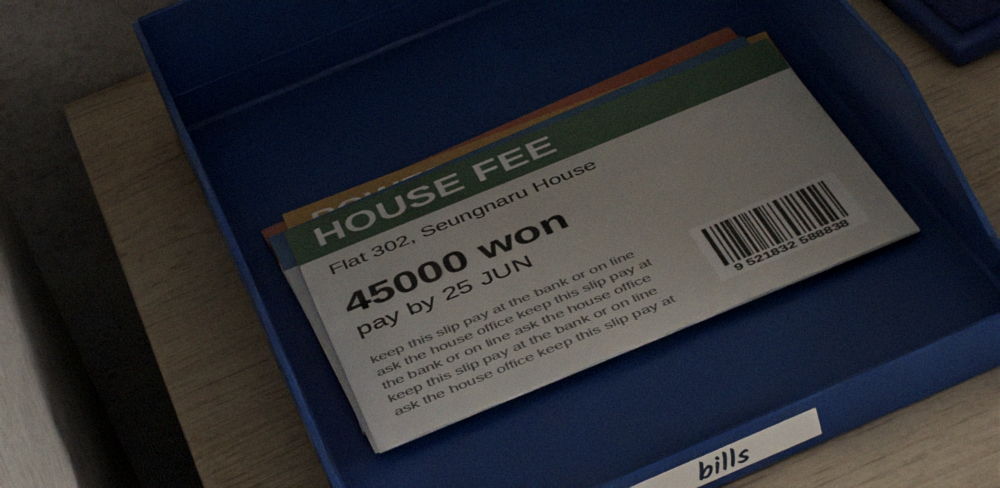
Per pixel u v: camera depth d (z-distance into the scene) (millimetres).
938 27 1043
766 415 880
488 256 1009
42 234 1230
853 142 1013
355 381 971
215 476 964
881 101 983
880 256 957
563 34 1123
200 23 1117
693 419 916
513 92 1100
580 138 1052
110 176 1136
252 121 1134
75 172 1218
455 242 1021
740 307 955
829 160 1000
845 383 883
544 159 1048
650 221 999
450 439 941
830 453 890
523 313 977
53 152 1209
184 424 993
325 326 1001
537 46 1122
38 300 1140
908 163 981
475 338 973
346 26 1139
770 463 891
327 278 1025
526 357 957
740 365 931
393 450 944
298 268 1037
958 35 1036
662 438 912
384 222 1043
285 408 984
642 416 924
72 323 1261
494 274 999
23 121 1196
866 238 958
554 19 1134
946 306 927
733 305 949
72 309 1257
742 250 972
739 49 1071
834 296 947
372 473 938
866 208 972
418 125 1099
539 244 1006
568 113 1070
